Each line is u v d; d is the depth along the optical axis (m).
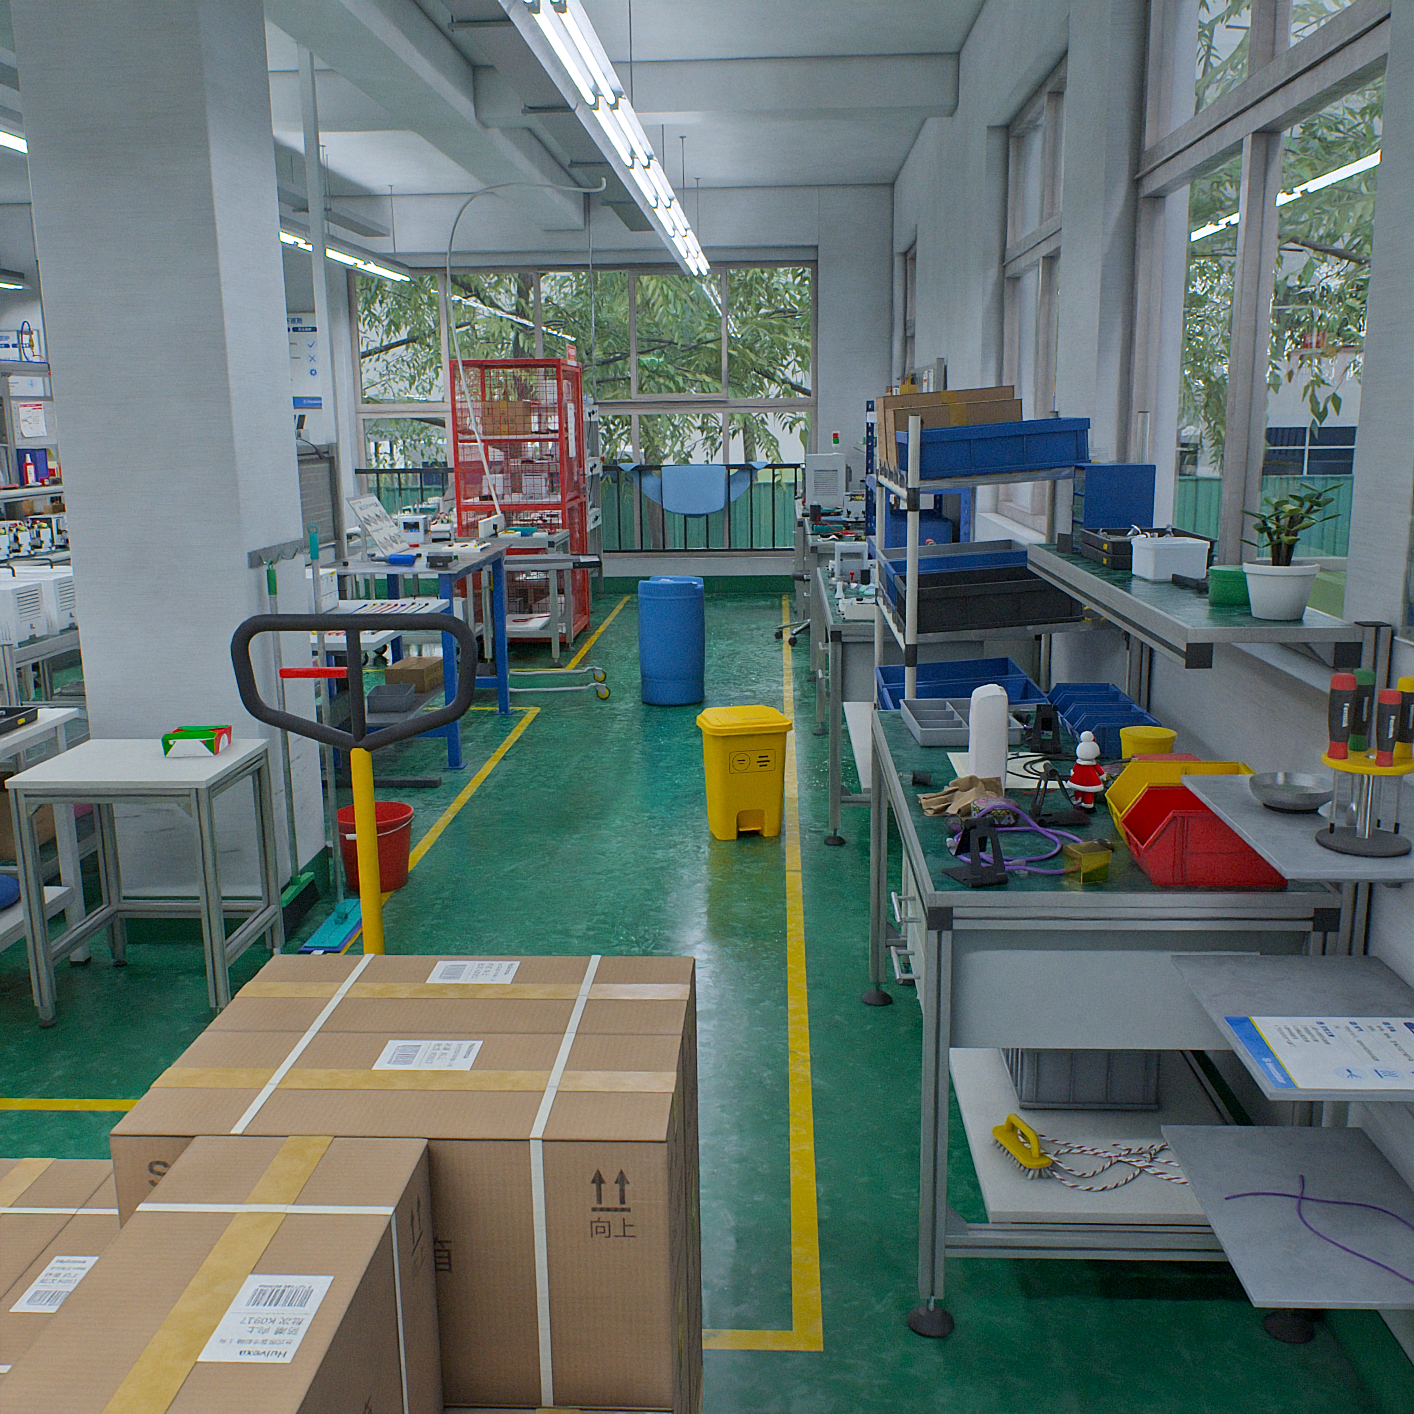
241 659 2.184
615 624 10.315
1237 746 2.810
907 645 3.593
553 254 11.515
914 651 3.594
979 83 6.377
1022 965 2.268
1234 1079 2.837
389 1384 1.315
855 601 5.126
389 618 2.159
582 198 11.205
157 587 3.927
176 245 3.730
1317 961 2.135
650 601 7.303
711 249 11.447
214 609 3.932
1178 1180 2.426
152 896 4.117
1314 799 1.872
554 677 8.269
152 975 3.915
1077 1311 2.402
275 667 4.053
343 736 2.205
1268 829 1.831
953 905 2.198
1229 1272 2.504
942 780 2.862
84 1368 1.111
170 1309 1.183
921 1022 3.543
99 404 3.828
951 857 2.370
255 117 3.993
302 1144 1.448
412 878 4.706
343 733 2.209
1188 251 10.712
